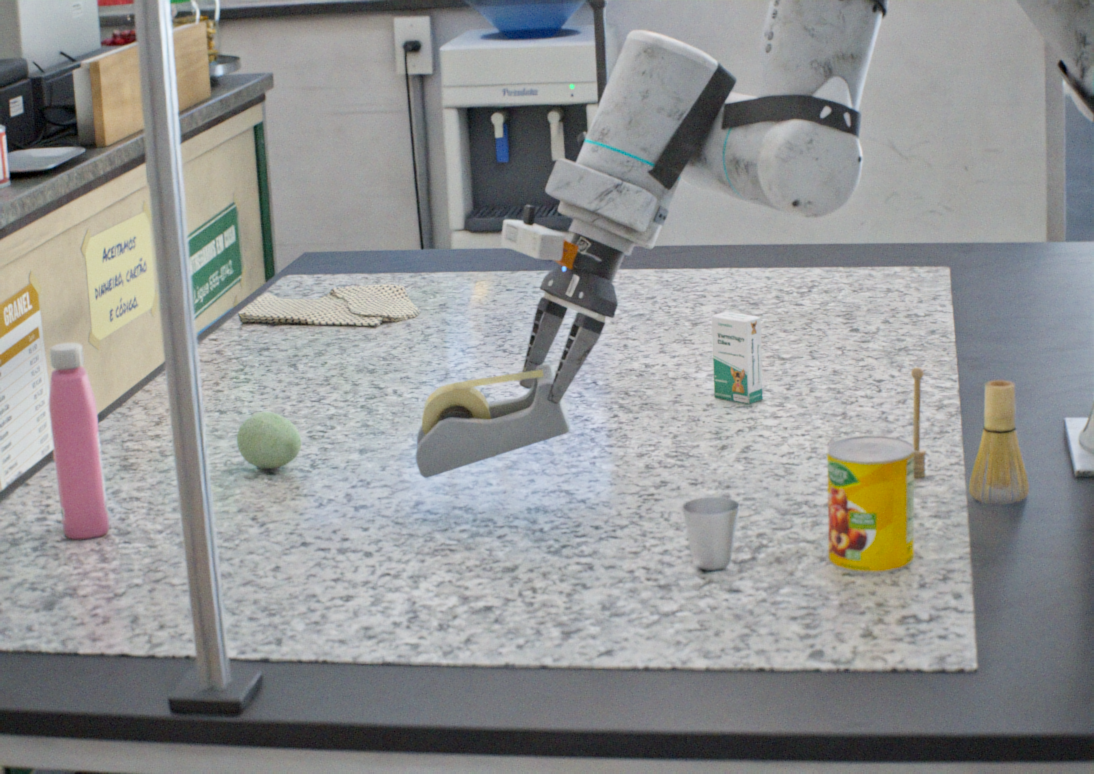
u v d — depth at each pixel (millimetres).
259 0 4518
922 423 2274
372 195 4545
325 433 2358
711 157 2018
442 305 2934
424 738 1598
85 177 3109
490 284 3046
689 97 1995
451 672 1693
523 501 2093
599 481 2141
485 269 3158
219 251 3854
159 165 1547
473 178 4238
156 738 1638
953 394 2376
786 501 2049
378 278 3126
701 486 2108
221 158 3869
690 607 1795
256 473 2227
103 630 1809
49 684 1703
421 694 1653
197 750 1646
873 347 2595
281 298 2961
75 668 1734
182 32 3611
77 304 3159
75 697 1675
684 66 1987
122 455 2316
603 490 2113
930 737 1529
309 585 1894
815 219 4413
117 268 3328
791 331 2692
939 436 2226
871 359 2541
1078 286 2868
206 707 1634
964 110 4303
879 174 4367
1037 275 2943
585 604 1815
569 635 1749
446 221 4536
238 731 1624
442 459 2042
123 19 4492
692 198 4442
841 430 2266
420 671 1698
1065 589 1787
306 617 1818
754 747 1554
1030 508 1995
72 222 3117
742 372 2373
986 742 1522
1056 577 1816
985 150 4319
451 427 2031
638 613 1788
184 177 3659
